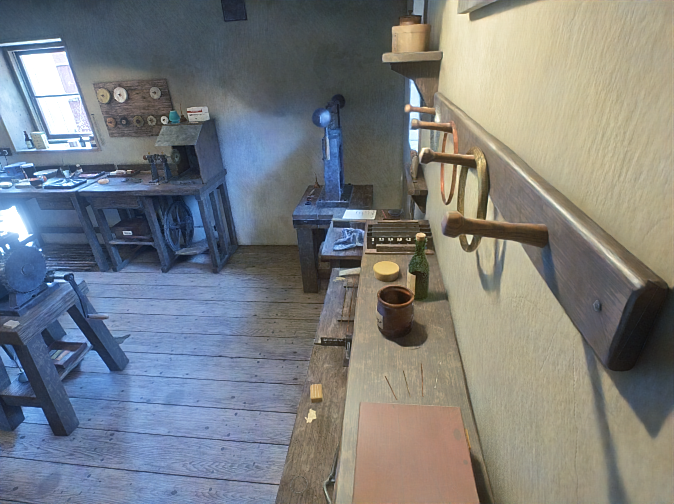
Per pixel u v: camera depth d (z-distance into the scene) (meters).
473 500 0.455
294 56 3.157
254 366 2.499
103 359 2.458
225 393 2.309
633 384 0.235
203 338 2.773
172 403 2.259
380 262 1.061
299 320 2.905
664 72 0.209
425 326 0.851
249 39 3.132
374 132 3.382
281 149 3.552
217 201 3.557
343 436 0.618
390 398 0.681
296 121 3.413
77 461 1.949
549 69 0.361
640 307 0.210
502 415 0.497
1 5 3.209
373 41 3.039
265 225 3.961
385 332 0.822
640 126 0.230
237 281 3.453
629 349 0.224
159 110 3.481
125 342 2.775
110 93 3.454
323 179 3.648
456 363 0.747
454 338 0.812
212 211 3.952
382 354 0.780
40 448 2.024
